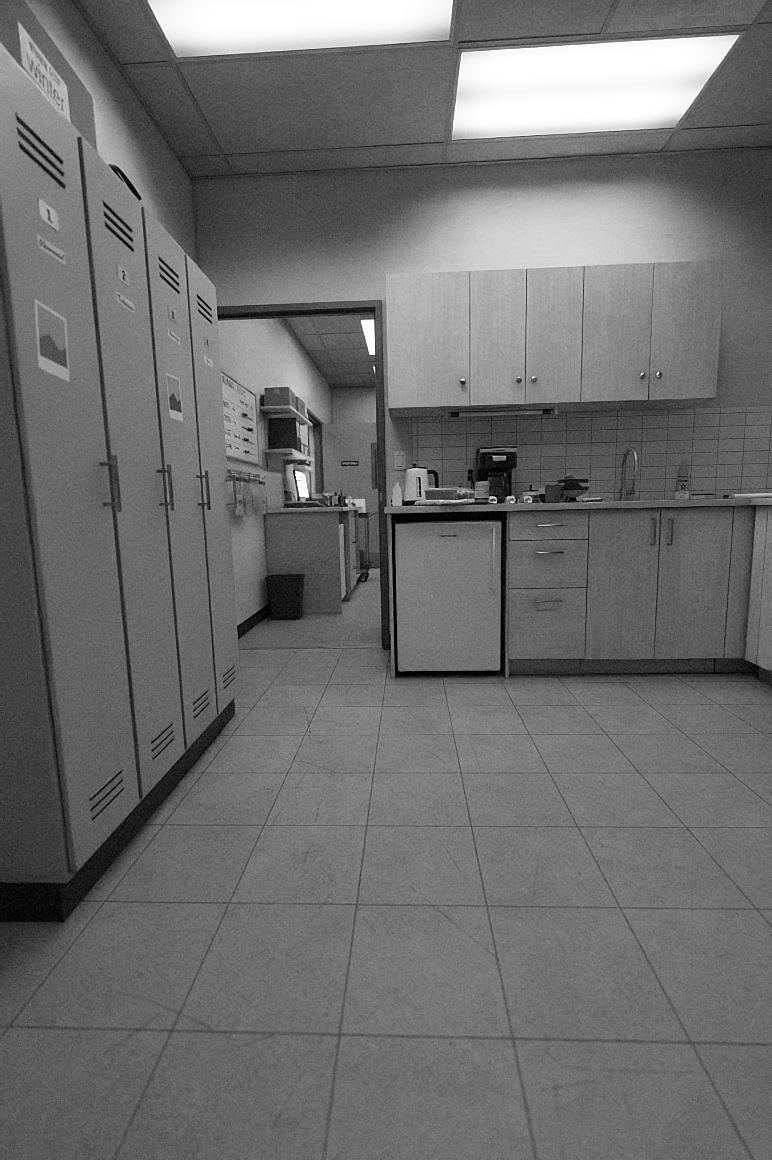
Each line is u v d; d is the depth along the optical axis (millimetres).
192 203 3072
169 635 1666
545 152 2912
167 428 1677
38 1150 771
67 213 1196
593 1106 811
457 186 3011
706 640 2705
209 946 1124
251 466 4142
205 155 2866
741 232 2980
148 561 1540
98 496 1297
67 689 1168
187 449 1827
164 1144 775
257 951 1108
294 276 3116
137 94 2429
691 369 2799
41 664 1114
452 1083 847
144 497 1523
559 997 990
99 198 1324
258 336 4402
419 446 3212
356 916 1197
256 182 3055
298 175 3040
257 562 4260
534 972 1044
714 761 1860
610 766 1842
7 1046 923
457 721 2252
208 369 2033
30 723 1134
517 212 3016
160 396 1633
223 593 2154
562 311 2788
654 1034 917
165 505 1614
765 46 2260
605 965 1056
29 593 1094
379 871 1342
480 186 3006
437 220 3040
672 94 2509
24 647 1111
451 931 1148
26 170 1069
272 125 2657
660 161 2948
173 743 1681
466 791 1704
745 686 2586
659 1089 832
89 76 2079
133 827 1503
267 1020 959
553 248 3034
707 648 2710
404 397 2884
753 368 3076
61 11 1914
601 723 2198
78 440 1222
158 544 1603
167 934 1158
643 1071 859
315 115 2596
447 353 2842
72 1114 816
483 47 2221
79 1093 846
